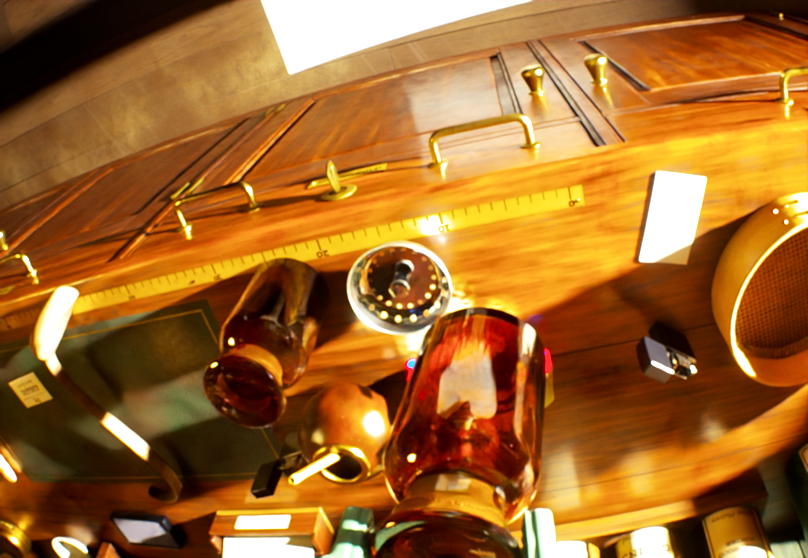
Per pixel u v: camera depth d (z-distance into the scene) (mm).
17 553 807
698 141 401
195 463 635
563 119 599
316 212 470
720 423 534
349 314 508
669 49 811
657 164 413
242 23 1232
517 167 437
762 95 528
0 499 775
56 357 579
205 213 658
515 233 455
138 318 535
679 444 552
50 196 1275
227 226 591
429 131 704
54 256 735
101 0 1211
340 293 498
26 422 649
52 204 1129
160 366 563
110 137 1399
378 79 1127
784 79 486
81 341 561
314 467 440
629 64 772
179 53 1276
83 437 643
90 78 1318
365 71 1271
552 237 453
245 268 495
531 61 914
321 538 629
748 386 508
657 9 1122
